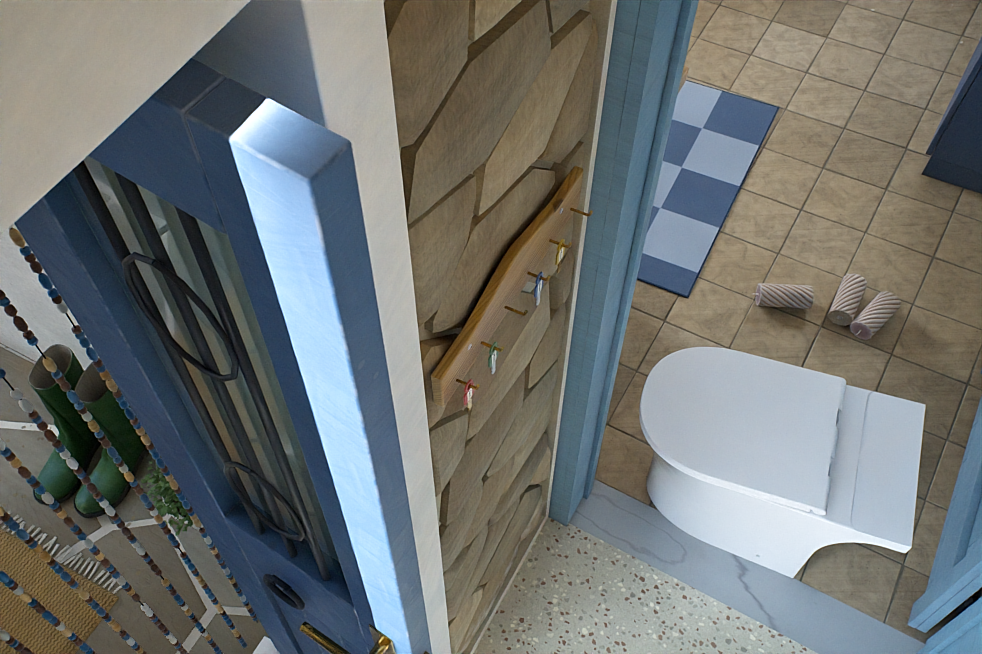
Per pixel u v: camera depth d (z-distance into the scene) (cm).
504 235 128.4
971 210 321.1
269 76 74.0
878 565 257.7
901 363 290.6
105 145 72.7
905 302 302.4
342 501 104.8
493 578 233.4
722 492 230.1
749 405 234.3
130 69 54.2
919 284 305.9
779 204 324.8
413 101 86.9
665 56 139.2
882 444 231.9
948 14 371.6
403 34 81.5
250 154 60.4
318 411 88.1
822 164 333.7
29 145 50.2
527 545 257.4
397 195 91.5
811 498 221.1
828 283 306.7
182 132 63.7
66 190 91.9
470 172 108.7
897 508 223.3
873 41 365.3
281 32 69.4
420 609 132.1
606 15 127.5
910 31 367.5
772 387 236.8
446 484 154.8
